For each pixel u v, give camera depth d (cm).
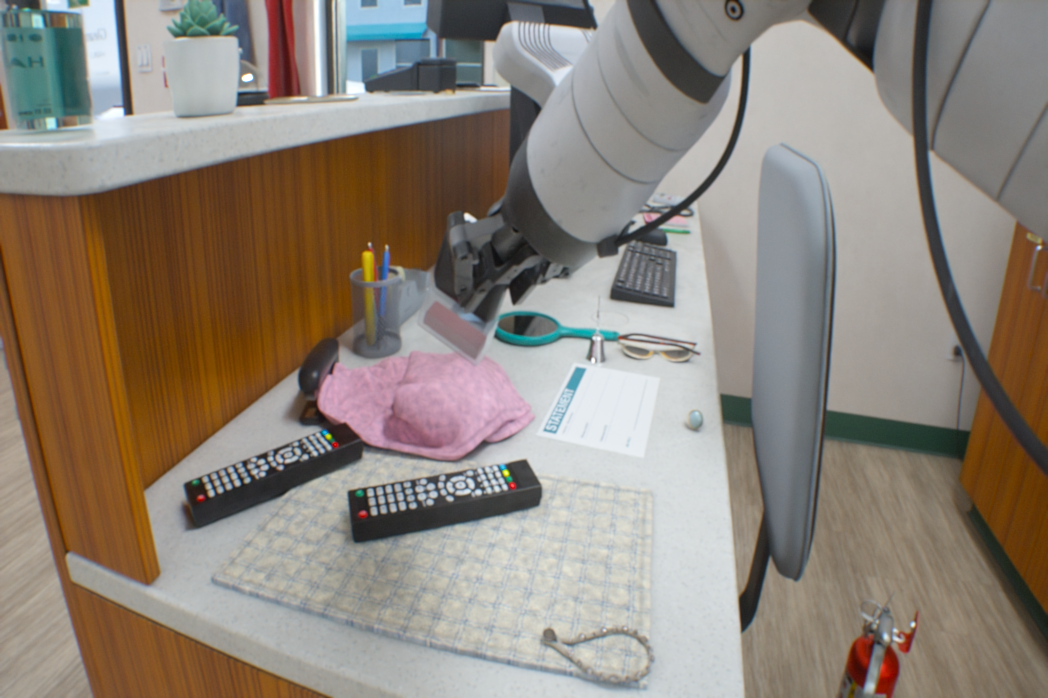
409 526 57.9
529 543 58.0
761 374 92.8
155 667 52.2
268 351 83.6
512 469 64.5
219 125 51.7
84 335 43.5
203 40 57.5
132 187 57.3
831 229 62.0
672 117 26.9
